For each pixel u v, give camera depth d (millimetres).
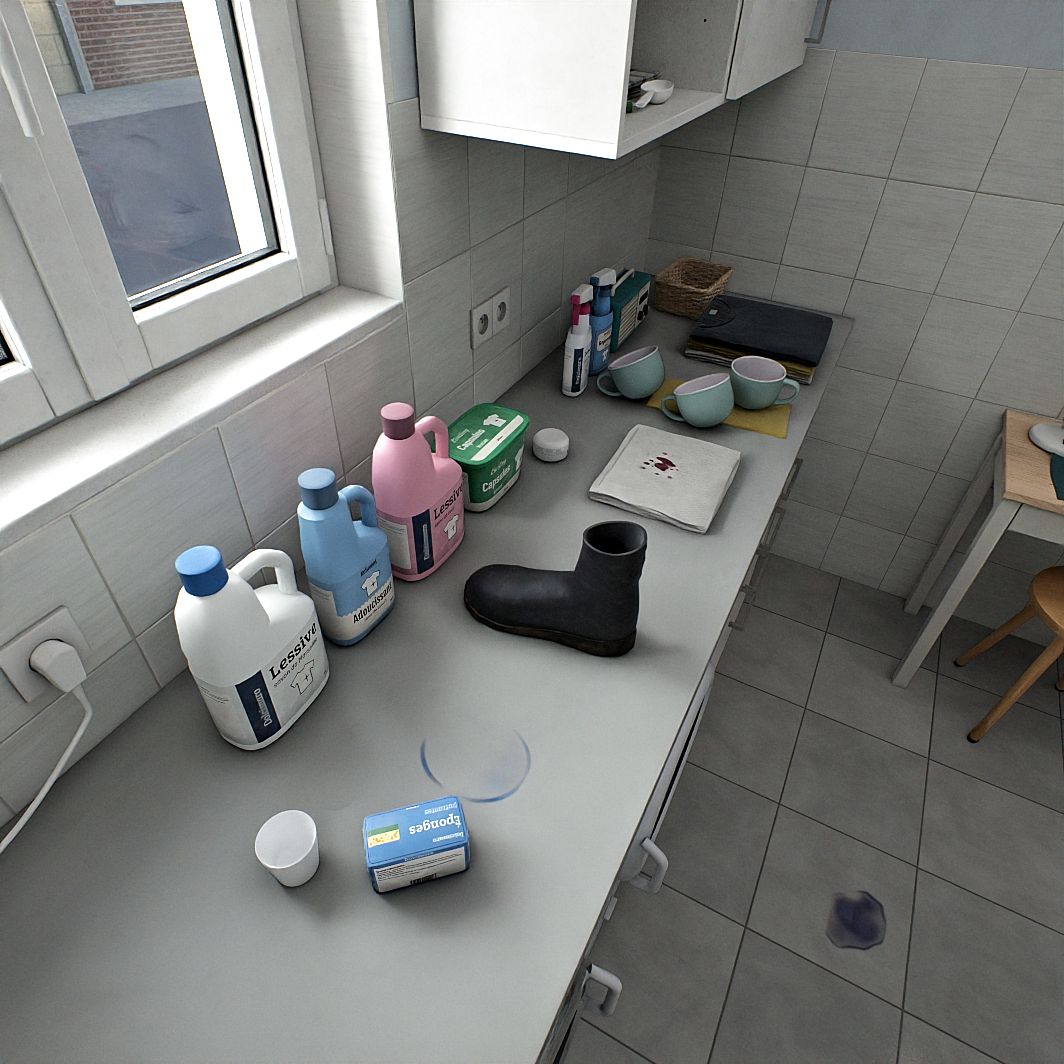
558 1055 1096
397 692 936
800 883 1641
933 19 1521
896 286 1847
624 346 1751
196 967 682
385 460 954
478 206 1223
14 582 703
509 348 1509
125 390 884
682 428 1466
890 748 1926
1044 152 1556
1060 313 1711
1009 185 1618
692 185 1942
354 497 902
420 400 1263
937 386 1939
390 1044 641
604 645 975
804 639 2218
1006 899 1628
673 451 1354
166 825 788
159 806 805
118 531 792
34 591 725
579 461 1361
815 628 2257
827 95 1683
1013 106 1537
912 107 1621
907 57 1574
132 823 789
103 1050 630
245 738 837
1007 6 1457
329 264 1134
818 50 1642
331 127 1008
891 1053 1394
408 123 995
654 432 1407
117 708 875
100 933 702
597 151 919
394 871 707
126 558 813
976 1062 1387
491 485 1199
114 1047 632
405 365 1185
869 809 1787
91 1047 631
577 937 714
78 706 822
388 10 898
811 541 2416
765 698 2040
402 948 701
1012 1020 1444
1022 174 1596
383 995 670
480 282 1312
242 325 994
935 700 2055
